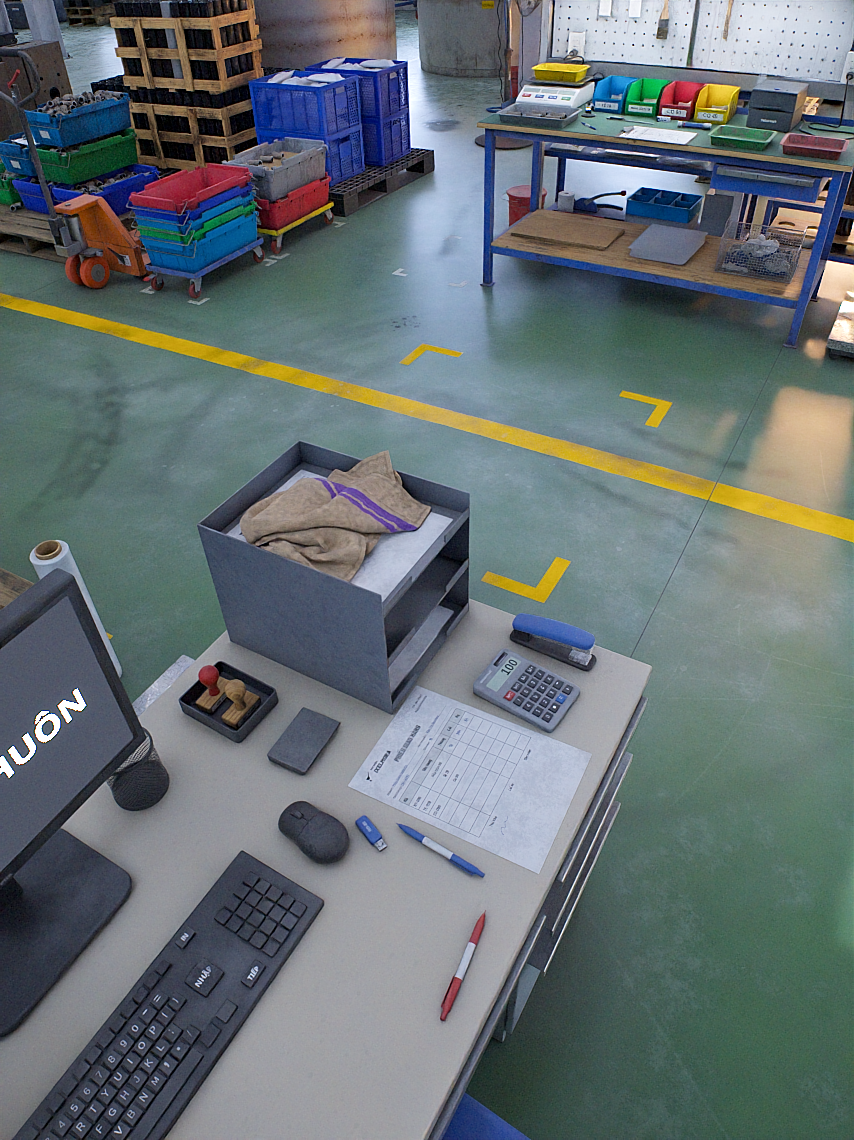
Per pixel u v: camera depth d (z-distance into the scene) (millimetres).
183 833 1090
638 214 4406
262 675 1300
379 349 3751
